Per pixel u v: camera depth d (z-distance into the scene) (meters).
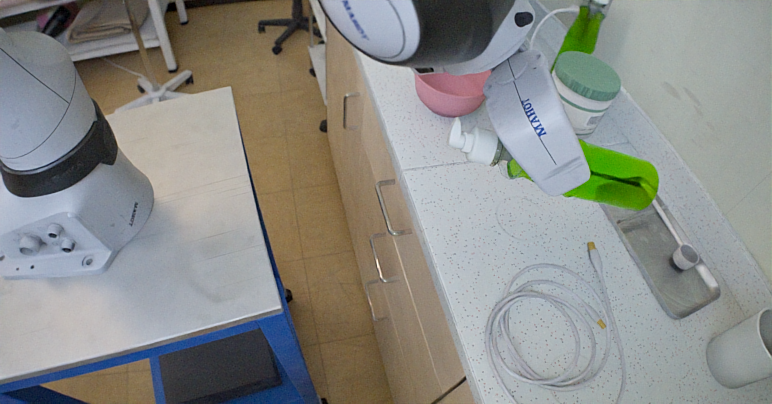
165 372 0.771
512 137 0.272
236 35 2.130
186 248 0.424
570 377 0.405
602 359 0.420
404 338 0.757
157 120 0.540
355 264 1.351
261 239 0.444
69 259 0.382
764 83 0.416
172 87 1.687
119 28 1.693
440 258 0.484
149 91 1.606
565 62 0.596
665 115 0.594
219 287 0.402
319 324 1.209
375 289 1.000
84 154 0.329
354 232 1.219
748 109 0.447
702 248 0.538
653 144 0.613
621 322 0.452
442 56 0.173
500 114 0.285
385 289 0.869
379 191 0.630
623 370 0.409
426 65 0.184
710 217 0.520
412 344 0.699
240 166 0.504
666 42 0.561
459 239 0.503
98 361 0.348
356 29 0.171
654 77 0.601
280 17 2.289
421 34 0.156
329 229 1.424
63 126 0.299
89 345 0.340
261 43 2.096
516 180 0.576
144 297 0.381
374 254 0.745
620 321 0.452
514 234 0.517
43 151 0.292
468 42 0.165
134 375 1.021
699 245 0.541
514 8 0.268
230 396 0.819
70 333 0.342
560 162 0.271
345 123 0.880
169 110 0.554
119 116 0.537
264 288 0.408
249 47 2.063
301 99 1.833
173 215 0.447
